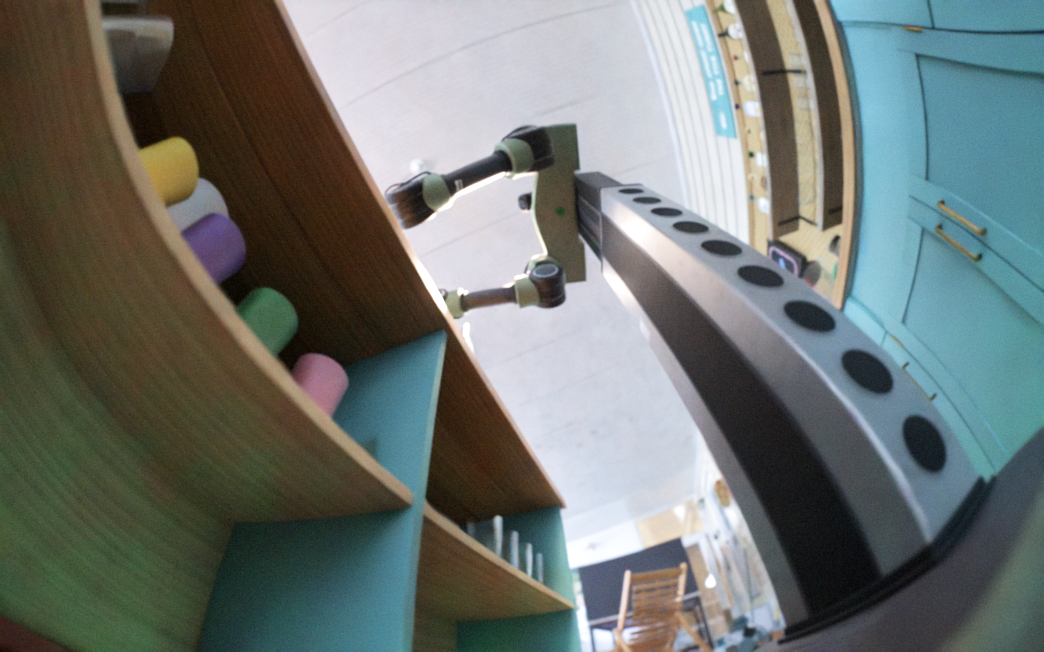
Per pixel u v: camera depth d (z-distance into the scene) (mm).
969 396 242
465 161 2175
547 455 4017
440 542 437
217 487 364
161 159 208
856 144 439
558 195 1047
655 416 3934
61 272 158
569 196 1049
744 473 338
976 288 208
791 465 254
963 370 266
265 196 501
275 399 260
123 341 215
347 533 363
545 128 817
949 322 306
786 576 232
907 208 363
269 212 519
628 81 1972
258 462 319
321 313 646
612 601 3024
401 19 1591
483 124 2055
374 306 644
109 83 93
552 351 3148
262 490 357
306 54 395
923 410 145
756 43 848
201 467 335
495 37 1743
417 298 640
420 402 522
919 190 309
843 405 189
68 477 167
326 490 349
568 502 4789
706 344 420
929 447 120
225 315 217
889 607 64
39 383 156
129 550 220
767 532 282
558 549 1000
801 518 228
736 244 433
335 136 462
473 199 2327
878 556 118
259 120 425
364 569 314
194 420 279
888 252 476
